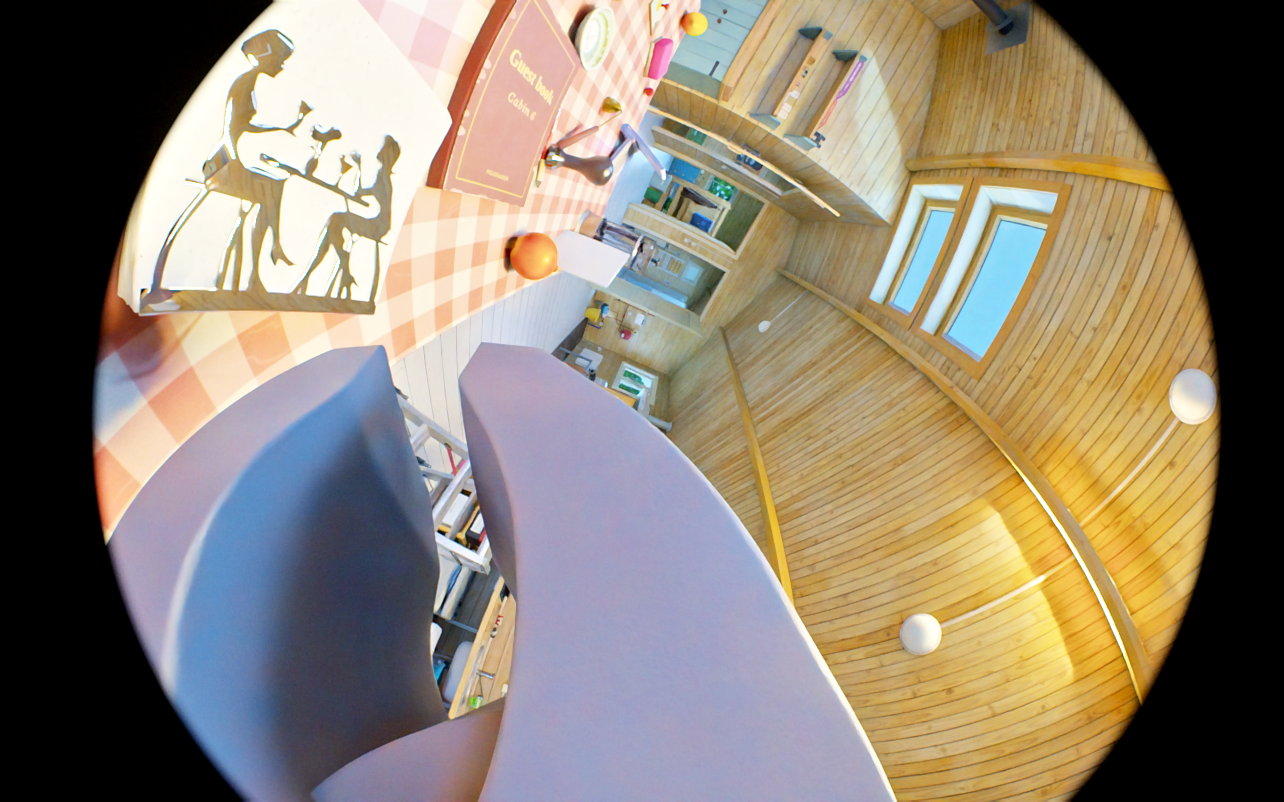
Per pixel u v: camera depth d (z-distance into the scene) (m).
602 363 5.107
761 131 1.544
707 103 1.457
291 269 0.074
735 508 2.293
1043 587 0.433
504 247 0.354
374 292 0.143
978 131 0.667
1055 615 0.332
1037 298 0.643
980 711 0.364
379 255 0.132
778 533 1.769
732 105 1.396
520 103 0.180
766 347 3.383
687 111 1.745
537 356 0.055
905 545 1.089
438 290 0.263
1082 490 0.405
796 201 2.840
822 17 0.741
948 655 0.624
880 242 1.913
